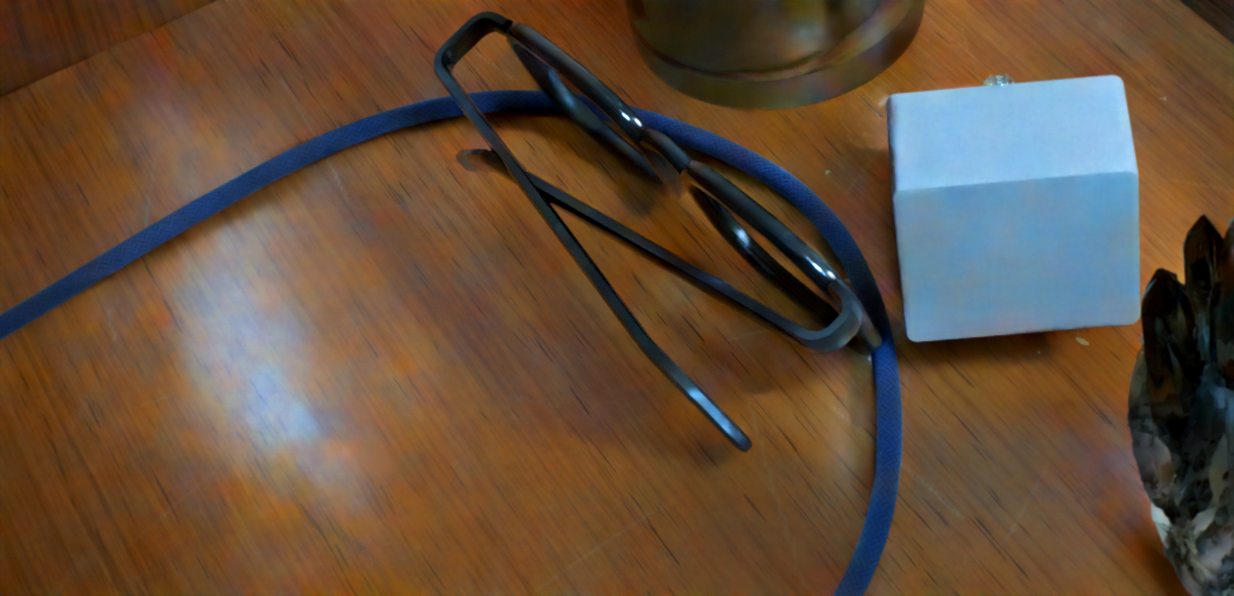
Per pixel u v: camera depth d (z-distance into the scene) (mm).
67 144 623
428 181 591
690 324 545
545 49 555
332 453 535
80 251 593
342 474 530
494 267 567
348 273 573
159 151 615
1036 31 596
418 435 534
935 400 519
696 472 515
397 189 591
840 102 588
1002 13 602
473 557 508
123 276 585
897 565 490
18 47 636
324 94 620
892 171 492
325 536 518
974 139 493
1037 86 501
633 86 604
